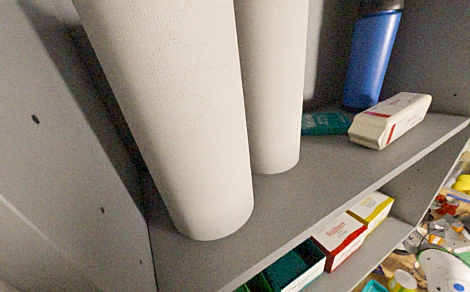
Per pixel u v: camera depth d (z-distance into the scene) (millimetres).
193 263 187
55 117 110
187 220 192
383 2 337
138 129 144
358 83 416
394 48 435
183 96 125
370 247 499
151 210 257
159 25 104
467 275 490
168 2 100
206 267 182
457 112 383
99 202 123
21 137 75
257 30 194
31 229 64
